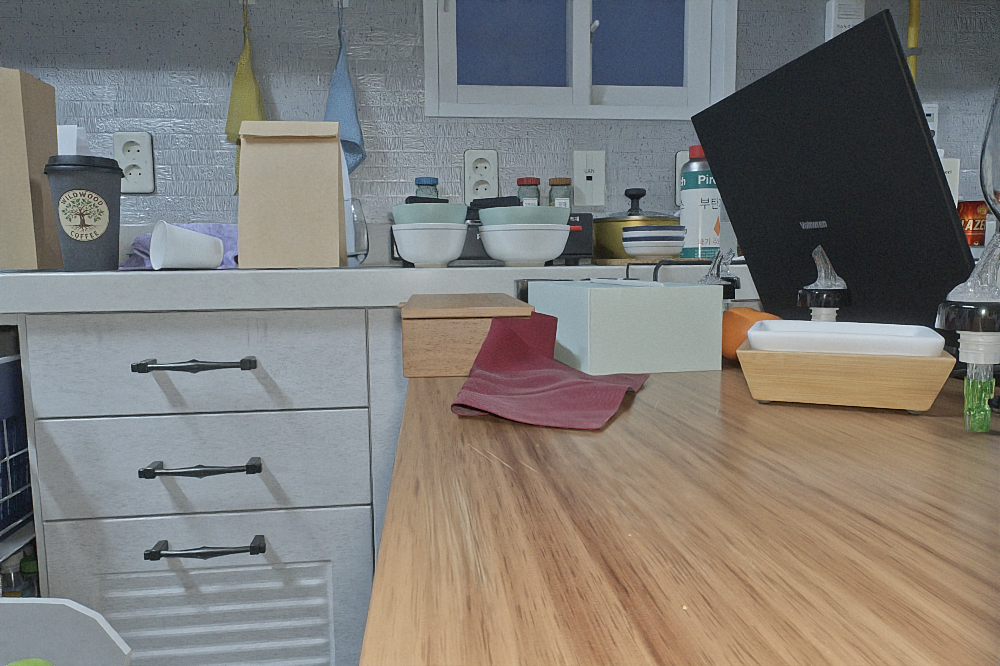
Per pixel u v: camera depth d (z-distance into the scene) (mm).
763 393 464
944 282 540
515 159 1527
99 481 934
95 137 1420
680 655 173
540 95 1540
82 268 957
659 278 978
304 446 962
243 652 984
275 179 1006
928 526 254
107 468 934
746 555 231
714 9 1596
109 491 937
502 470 328
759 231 794
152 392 931
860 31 511
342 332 953
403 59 1477
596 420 418
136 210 1444
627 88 1601
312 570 984
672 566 223
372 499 1002
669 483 306
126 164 1423
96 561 945
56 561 938
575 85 1547
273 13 1437
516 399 483
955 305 372
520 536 249
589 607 197
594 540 245
